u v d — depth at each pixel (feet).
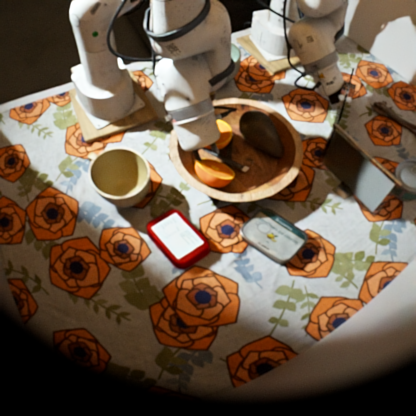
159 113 2.447
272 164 2.058
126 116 2.326
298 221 1.797
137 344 1.026
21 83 5.828
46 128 2.151
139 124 2.309
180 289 1.368
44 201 1.656
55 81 6.040
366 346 0.561
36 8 8.261
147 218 1.723
